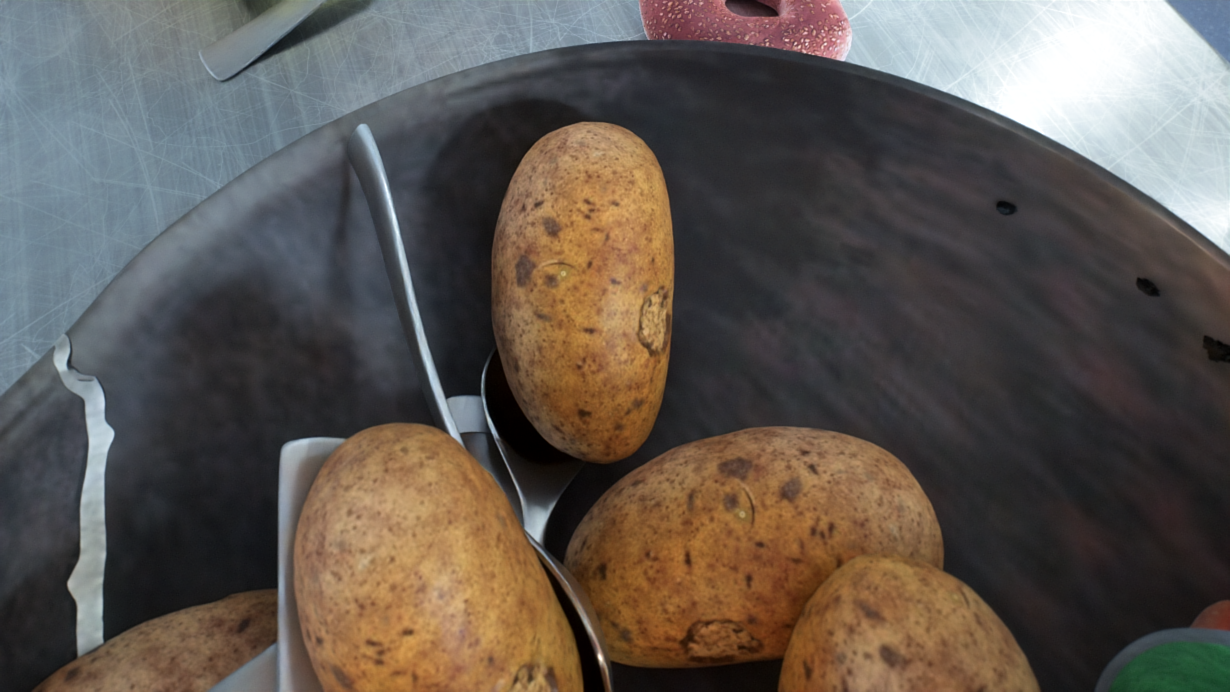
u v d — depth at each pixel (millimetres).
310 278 369
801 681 248
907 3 479
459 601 244
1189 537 309
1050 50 458
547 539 352
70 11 524
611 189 324
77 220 455
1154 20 461
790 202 374
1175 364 316
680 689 326
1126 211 319
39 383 324
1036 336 340
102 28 516
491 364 364
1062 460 332
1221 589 301
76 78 500
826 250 371
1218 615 281
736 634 288
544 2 500
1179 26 458
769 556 284
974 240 350
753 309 377
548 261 321
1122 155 426
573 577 291
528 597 260
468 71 370
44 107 492
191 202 455
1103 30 461
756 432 316
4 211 461
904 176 358
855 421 359
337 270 373
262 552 348
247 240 359
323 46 498
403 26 500
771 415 365
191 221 349
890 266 363
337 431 366
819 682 242
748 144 375
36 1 530
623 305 319
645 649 294
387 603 240
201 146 471
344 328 373
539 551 288
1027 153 333
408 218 379
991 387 346
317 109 477
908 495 295
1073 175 326
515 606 254
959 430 348
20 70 506
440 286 382
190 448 348
